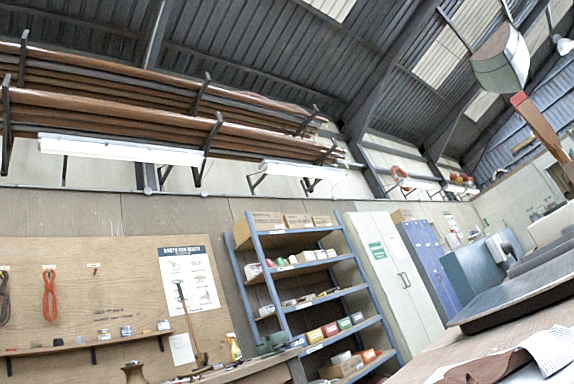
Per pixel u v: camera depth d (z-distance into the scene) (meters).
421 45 5.667
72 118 2.038
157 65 3.830
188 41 3.765
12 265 1.529
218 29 3.832
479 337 0.324
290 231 2.570
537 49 7.891
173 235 2.378
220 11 3.639
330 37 4.674
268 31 4.185
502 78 4.867
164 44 3.508
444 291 3.502
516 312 0.305
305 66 4.945
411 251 3.695
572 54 7.948
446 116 8.001
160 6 2.760
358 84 5.780
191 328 1.888
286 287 2.749
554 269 0.324
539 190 6.839
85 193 2.136
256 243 2.281
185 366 1.823
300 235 2.844
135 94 2.779
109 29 3.055
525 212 7.098
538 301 0.287
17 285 1.488
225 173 3.511
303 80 5.134
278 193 3.855
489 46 4.348
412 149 8.369
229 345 2.092
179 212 2.564
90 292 1.751
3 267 1.486
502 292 0.382
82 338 1.490
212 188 3.262
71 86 2.398
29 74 2.136
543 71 8.702
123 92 2.702
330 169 3.486
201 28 3.732
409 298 2.869
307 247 3.224
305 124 4.075
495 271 0.667
